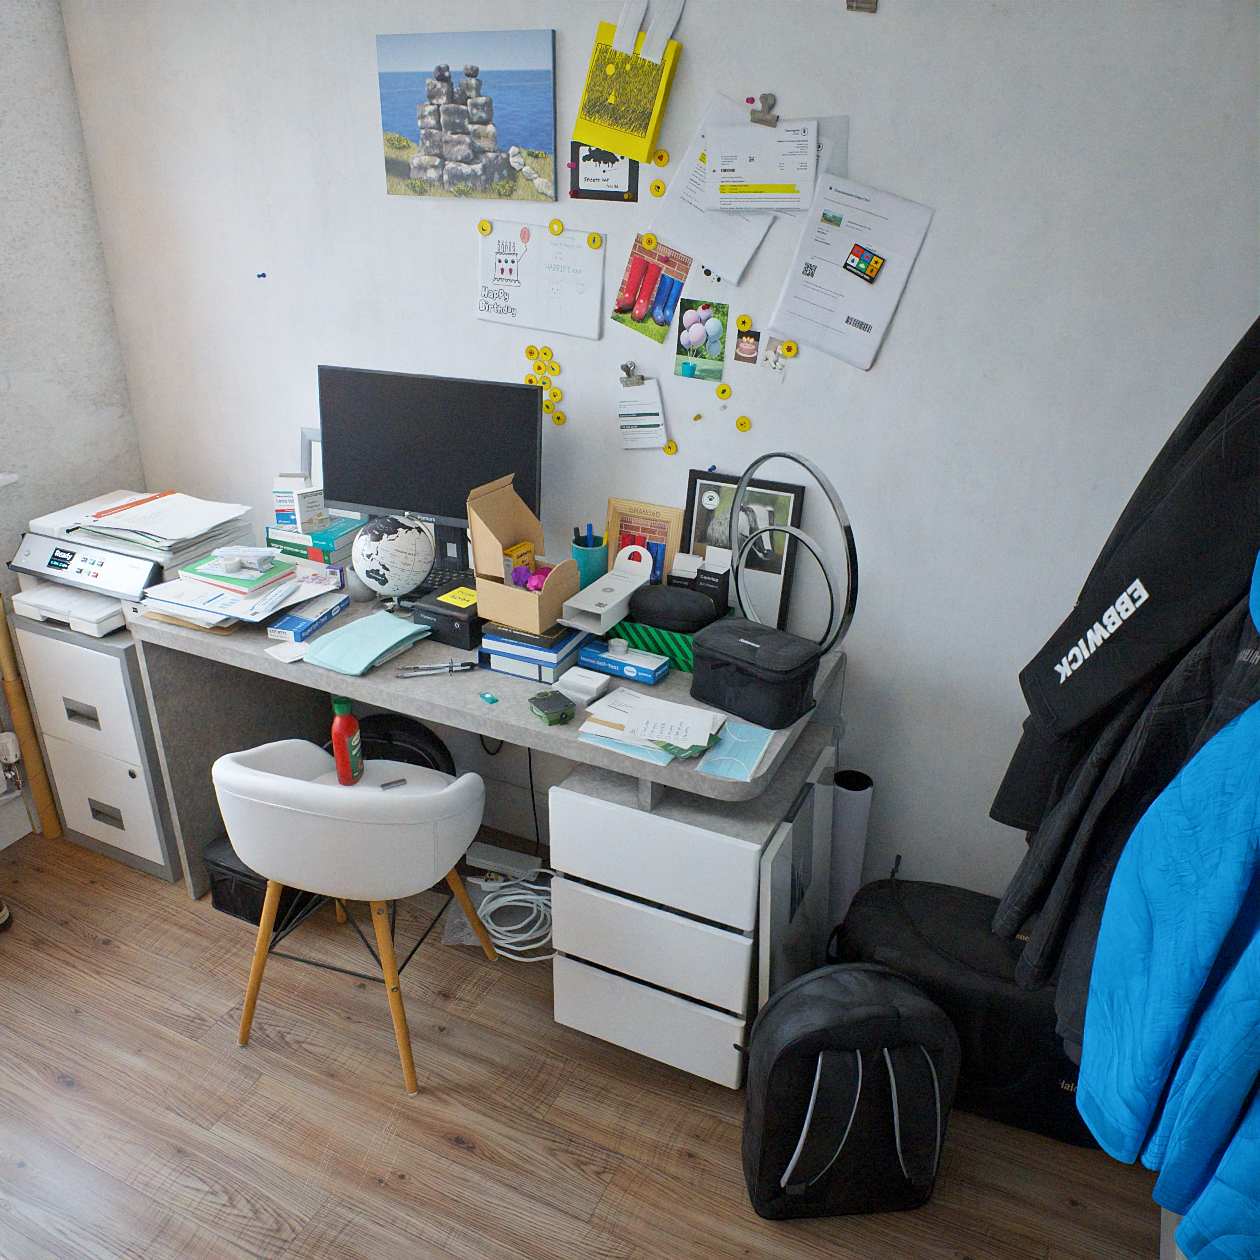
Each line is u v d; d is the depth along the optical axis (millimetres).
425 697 1972
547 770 2714
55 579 2428
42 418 2626
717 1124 2018
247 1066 2126
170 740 2399
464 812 2012
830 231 1896
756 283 2000
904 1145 1682
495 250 2208
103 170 2585
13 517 2607
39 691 2563
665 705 1931
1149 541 1395
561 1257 1773
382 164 2245
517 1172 1919
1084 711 1460
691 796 1923
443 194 2191
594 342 2193
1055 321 1802
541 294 2200
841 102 1814
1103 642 1444
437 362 2379
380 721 2571
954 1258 1776
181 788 2458
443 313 2323
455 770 2636
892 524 2068
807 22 1788
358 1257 1767
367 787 2199
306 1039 2192
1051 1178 1915
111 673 2404
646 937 1950
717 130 1915
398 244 2304
